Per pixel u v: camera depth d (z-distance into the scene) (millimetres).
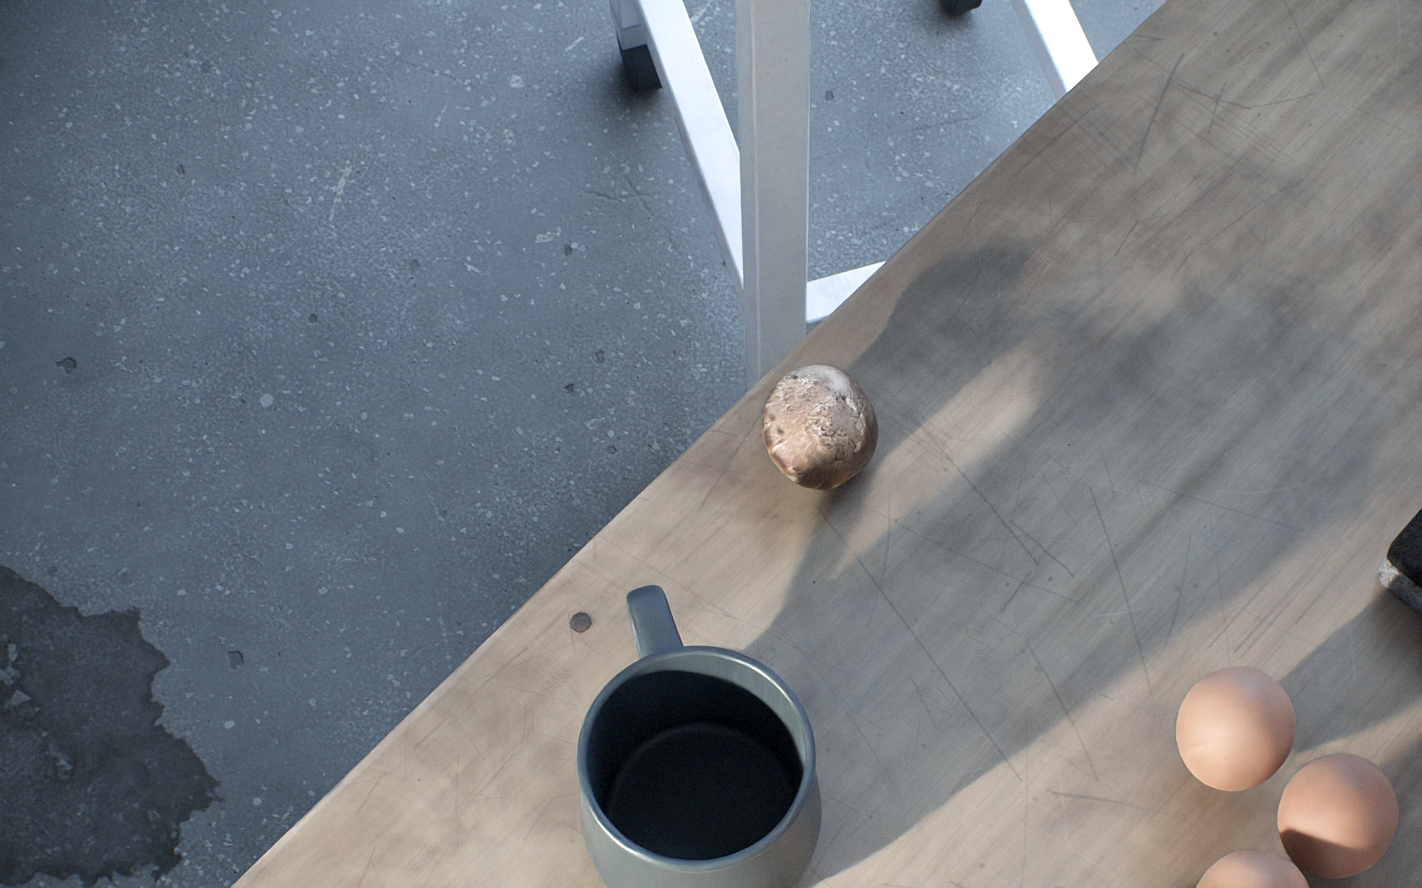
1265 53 1040
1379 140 1022
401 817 896
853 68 2004
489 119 1981
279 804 1740
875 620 929
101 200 1949
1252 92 1031
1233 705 853
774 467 955
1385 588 937
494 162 1964
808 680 919
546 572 1816
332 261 1925
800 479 930
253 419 1867
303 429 1863
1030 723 913
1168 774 905
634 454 1856
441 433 1863
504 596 1808
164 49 2011
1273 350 979
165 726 1764
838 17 2025
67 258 1926
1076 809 899
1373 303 989
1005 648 925
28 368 1885
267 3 2030
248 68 2002
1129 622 930
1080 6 2033
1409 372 976
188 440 1859
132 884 1714
